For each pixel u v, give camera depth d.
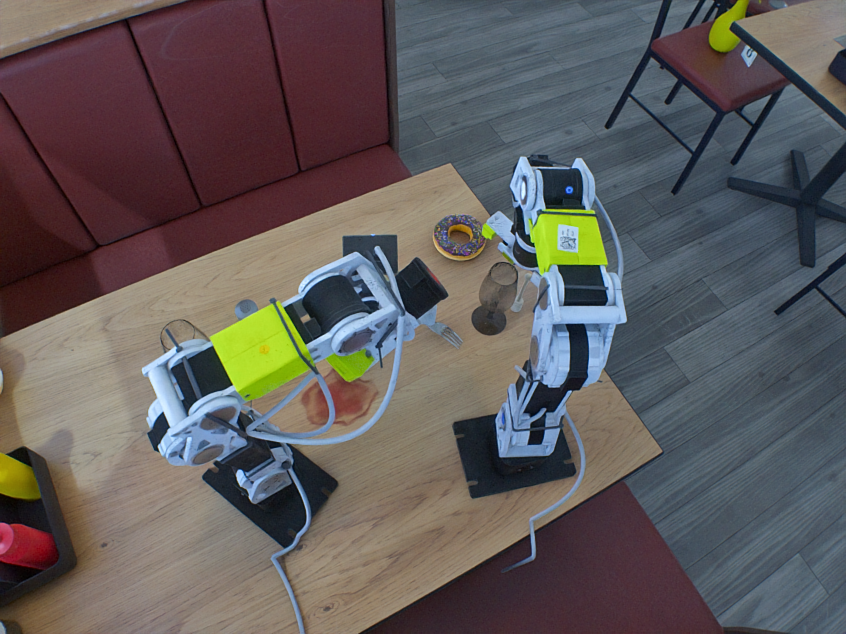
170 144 1.290
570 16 2.781
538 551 1.126
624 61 2.627
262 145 1.420
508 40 2.647
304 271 1.066
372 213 1.140
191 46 1.144
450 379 0.976
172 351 0.524
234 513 0.850
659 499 1.641
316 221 1.124
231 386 0.516
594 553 1.129
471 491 0.878
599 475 0.909
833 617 1.494
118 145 1.224
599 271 0.603
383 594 0.808
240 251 1.080
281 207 1.509
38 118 1.089
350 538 0.843
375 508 0.867
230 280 1.048
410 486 0.886
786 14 1.616
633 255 2.066
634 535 1.150
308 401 0.944
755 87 1.864
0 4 1.004
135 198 1.347
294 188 1.543
